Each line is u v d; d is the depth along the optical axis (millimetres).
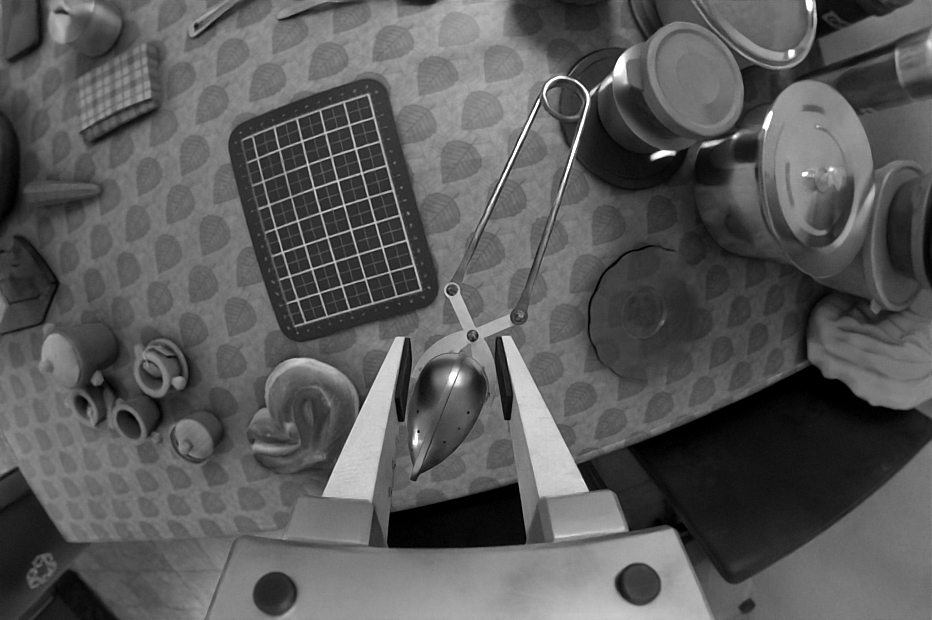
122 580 1310
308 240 342
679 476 411
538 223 359
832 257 258
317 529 61
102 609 1331
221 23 283
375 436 88
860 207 251
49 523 924
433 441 120
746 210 272
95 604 1305
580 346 391
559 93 332
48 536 897
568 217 360
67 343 271
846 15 238
